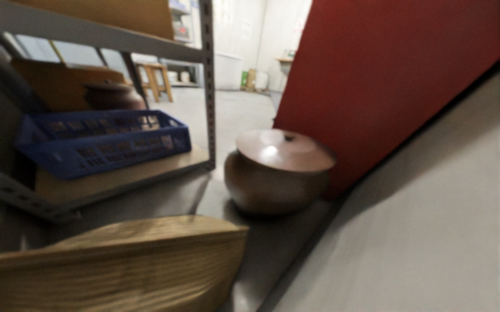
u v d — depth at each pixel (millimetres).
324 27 377
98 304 164
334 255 211
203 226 255
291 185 309
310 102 485
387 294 95
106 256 184
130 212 460
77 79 794
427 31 280
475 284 65
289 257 410
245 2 2947
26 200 318
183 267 197
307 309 158
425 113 328
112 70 916
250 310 307
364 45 344
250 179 319
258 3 3115
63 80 765
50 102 780
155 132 503
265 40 3593
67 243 205
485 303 58
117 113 611
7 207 313
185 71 2822
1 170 362
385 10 301
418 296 80
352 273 143
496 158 110
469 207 96
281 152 305
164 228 243
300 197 316
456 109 280
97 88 629
